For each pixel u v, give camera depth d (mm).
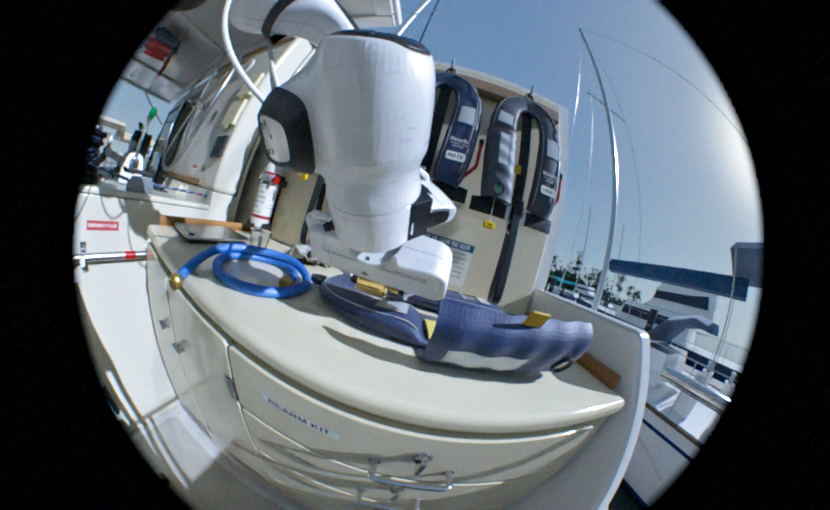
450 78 516
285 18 81
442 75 515
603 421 148
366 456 145
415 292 263
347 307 271
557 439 136
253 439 157
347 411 151
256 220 548
